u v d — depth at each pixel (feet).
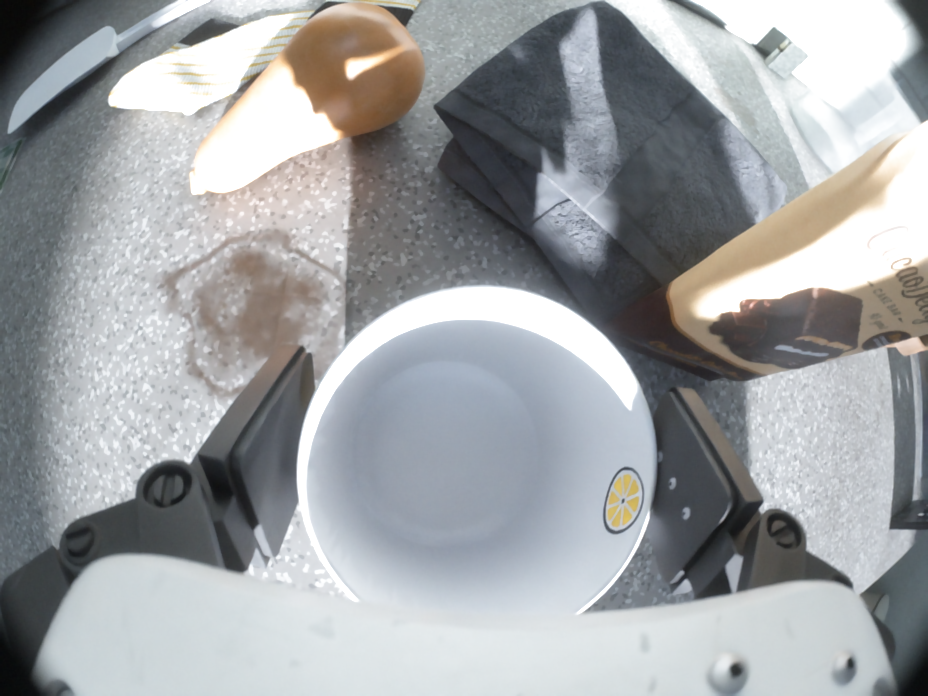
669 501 0.269
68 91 0.504
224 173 0.481
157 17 0.549
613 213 0.517
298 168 0.579
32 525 0.355
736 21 0.953
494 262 0.607
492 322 0.366
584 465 0.405
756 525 0.191
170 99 0.513
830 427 0.701
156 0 0.603
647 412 0.300
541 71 0.510
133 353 0.475
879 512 0.716
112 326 0.472
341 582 0.236
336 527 0.299
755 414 0.653
